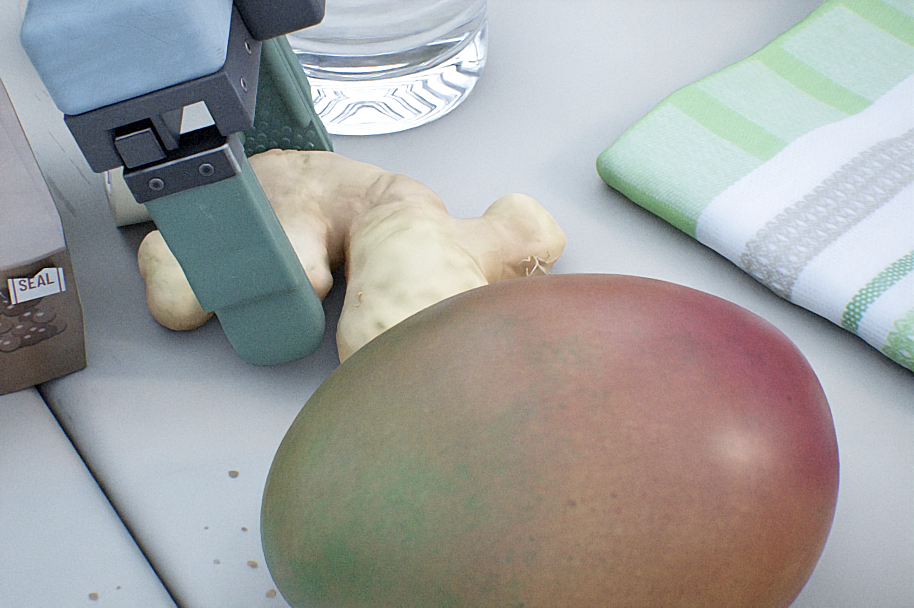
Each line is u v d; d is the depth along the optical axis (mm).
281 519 564
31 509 660
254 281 668
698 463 545
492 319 570
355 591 550
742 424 554
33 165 708
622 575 541
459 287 687
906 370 694
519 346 560
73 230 758
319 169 721
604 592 542
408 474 547
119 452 678
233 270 666
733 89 771
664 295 579
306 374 701
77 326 692
